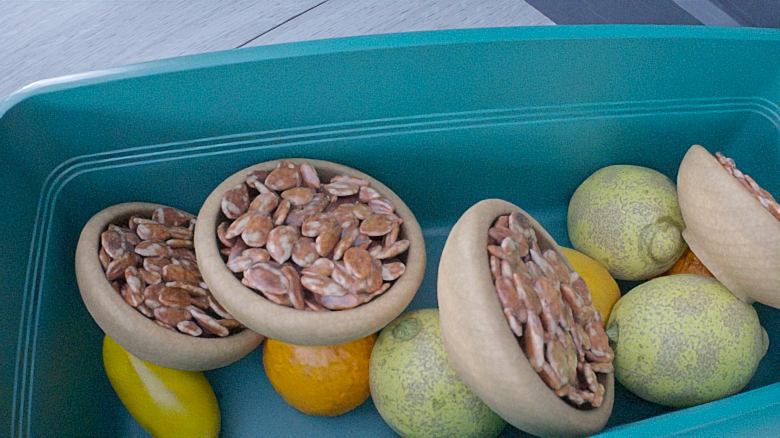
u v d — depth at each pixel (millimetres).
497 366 200
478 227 228
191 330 259
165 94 259
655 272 318
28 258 255
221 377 337
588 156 354
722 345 255
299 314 238
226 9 508
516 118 312
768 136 335
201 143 293
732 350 255
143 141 285
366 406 333
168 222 319
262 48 257
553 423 203
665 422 178
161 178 309
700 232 264
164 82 252
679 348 259
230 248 263
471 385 221
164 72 247
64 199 291
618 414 332
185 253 303
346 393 287
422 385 255
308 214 278
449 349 244
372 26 500
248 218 264
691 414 180
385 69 269
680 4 391
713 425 179
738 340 255
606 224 317
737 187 239
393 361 264
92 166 291
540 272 248
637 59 284
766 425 180
